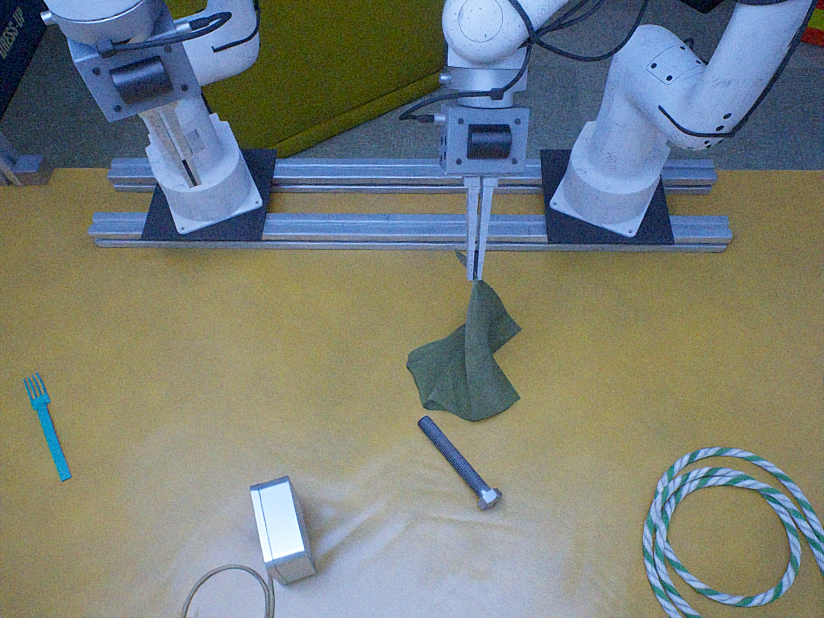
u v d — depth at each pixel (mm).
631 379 889
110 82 528
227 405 888
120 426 877
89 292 985
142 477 842
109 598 771
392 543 792
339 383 899
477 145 639
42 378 916
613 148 859
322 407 882
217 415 881
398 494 821
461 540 792
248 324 949
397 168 1045
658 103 731
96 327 955
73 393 903
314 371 909
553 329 931
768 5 574
